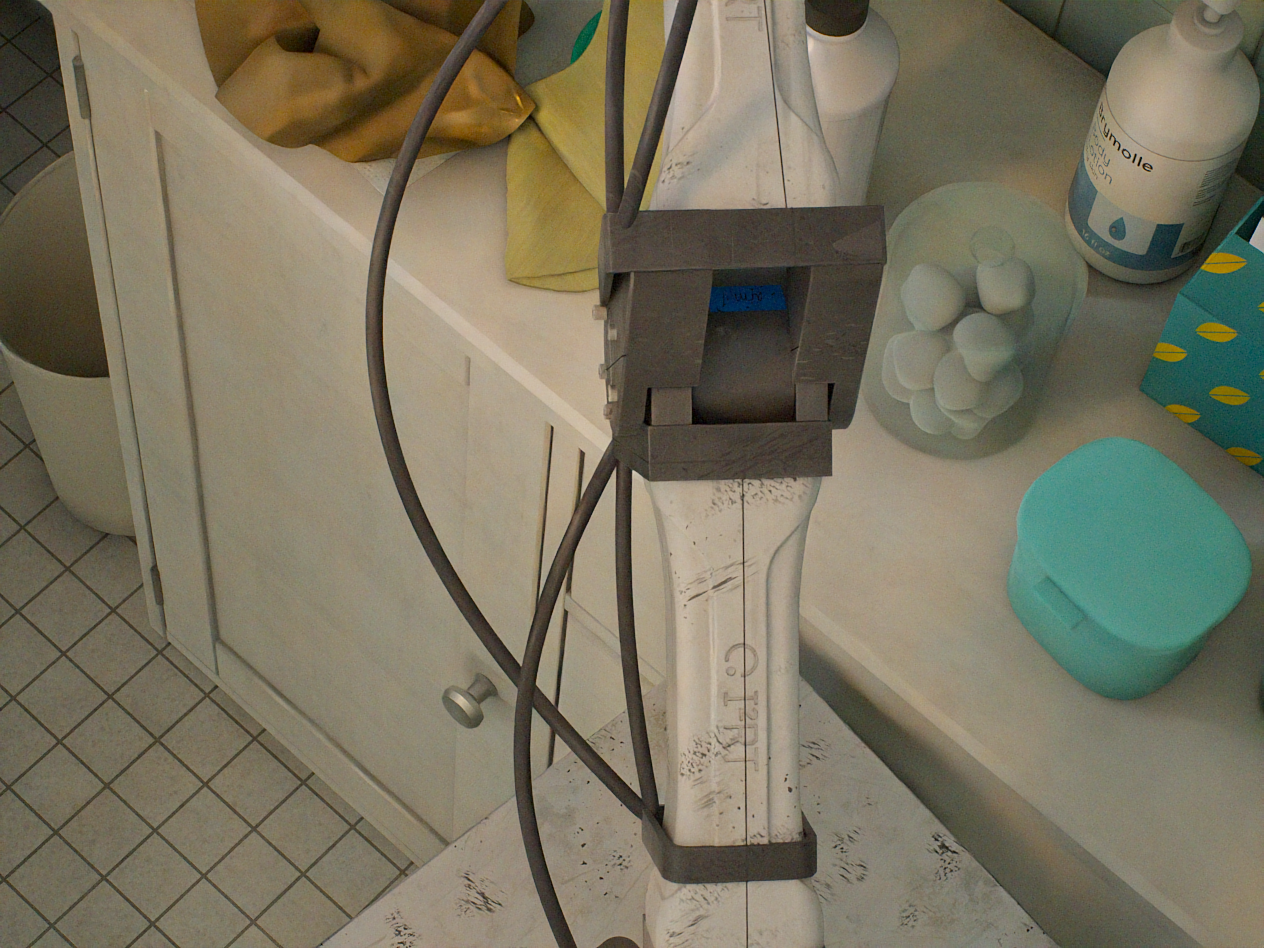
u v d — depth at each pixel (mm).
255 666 2070
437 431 1568
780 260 1025
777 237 1025
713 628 1102
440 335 1470
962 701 1334
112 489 2214
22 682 2228
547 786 1323
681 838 1117
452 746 1884
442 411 1546
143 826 2177
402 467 1143
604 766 1166
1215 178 1377
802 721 1348
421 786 1983
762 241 1025
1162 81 1345
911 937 1300
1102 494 1310
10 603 2259
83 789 2188
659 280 1026
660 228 1020
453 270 1429
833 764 1338
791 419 1100
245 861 2169
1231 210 1479
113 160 1625
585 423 1393
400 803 2032
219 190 1563
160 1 1498
